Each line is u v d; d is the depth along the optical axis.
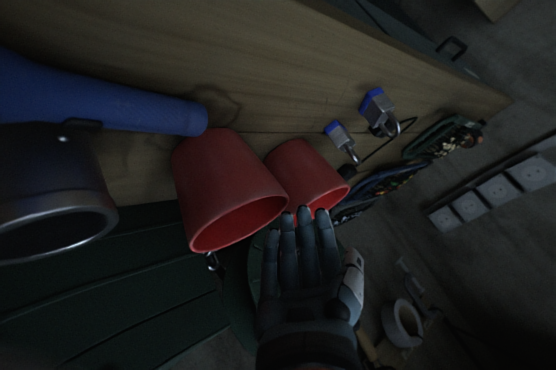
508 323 1.069
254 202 0.345
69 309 0.263
